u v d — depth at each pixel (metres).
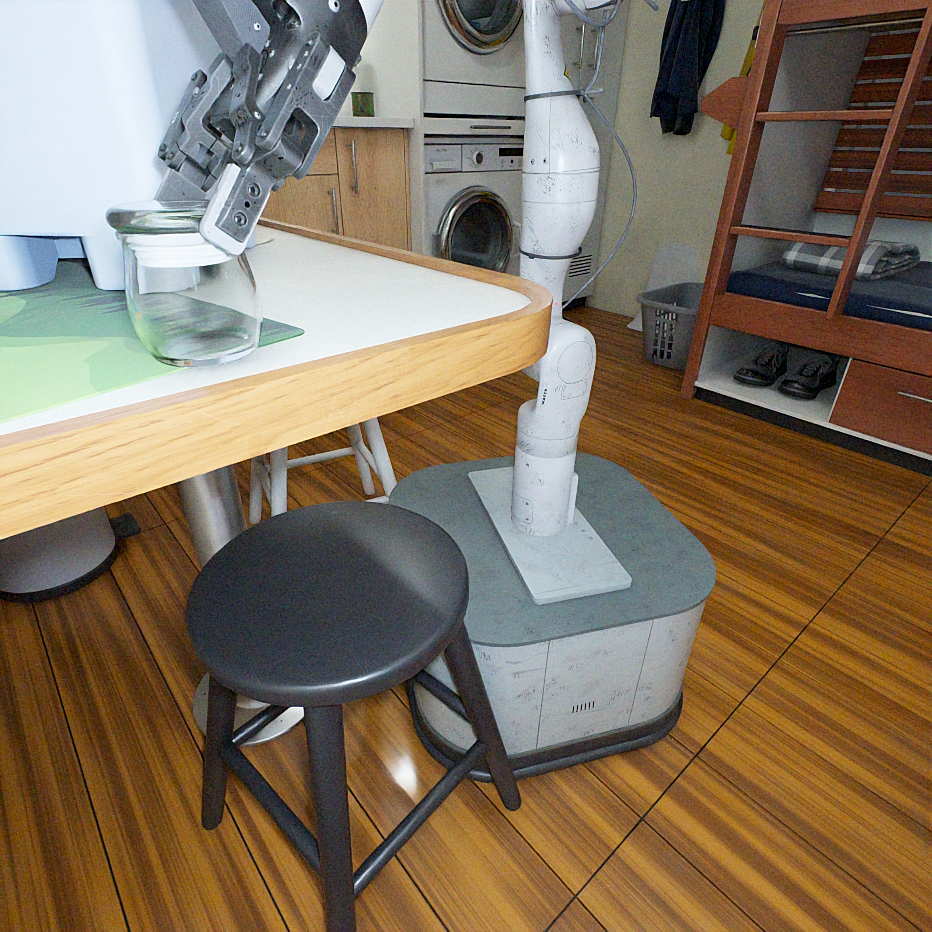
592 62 2.597
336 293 0.476
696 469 1.695
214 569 0.612
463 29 2.060
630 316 3.129
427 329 0.390
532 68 0.617
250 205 0.281
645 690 0.849
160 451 0.263
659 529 0.932
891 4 1.391
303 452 1.767
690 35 2.325
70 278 0.512
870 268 1.775
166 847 0.787
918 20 1.388
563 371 0.754
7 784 0.861
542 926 0.711
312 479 1.629
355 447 1.440
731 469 1.697
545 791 0.858
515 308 0.439
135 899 0.733
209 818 0.792
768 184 1.948
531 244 0.710
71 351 0.341
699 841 0.799
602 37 0.642
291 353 0.345
